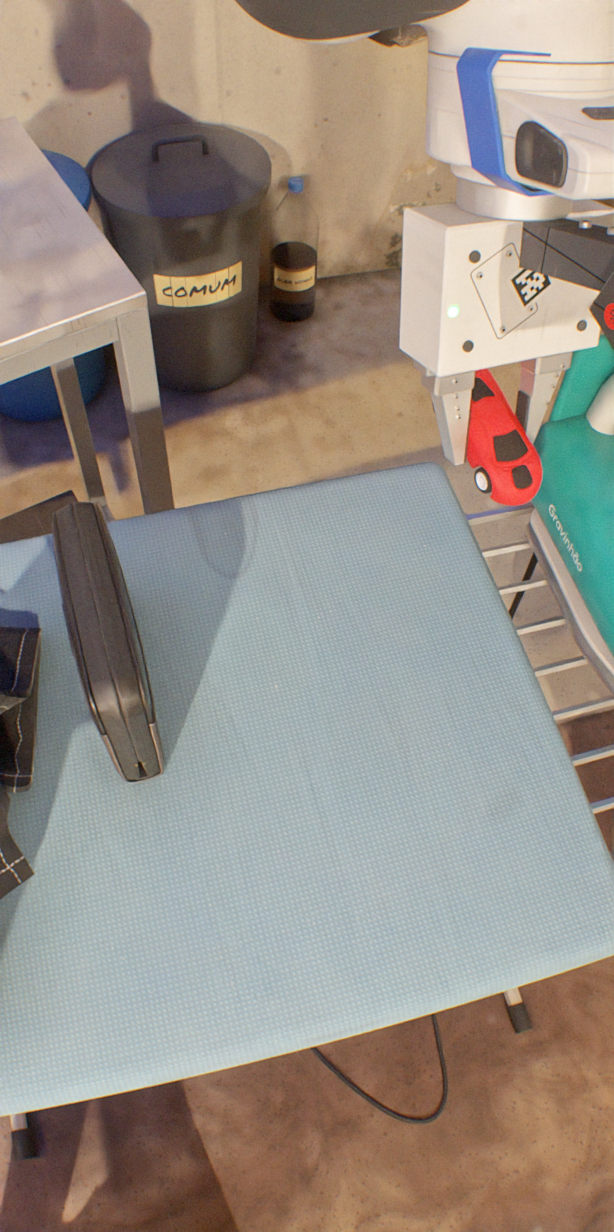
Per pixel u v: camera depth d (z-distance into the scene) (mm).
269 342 1889
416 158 1787
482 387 476
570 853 450
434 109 361
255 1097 1122
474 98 328
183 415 1770
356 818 459
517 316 413
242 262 1564
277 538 554
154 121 1579
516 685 502
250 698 495
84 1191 1050
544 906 435
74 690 495
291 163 1732
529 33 315
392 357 1871
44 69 1436
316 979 416
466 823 458
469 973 417
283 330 1910
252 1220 1037
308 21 320
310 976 416
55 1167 1064
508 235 384
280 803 463
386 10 311
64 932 424
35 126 1524
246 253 1557
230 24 1450
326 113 1650
